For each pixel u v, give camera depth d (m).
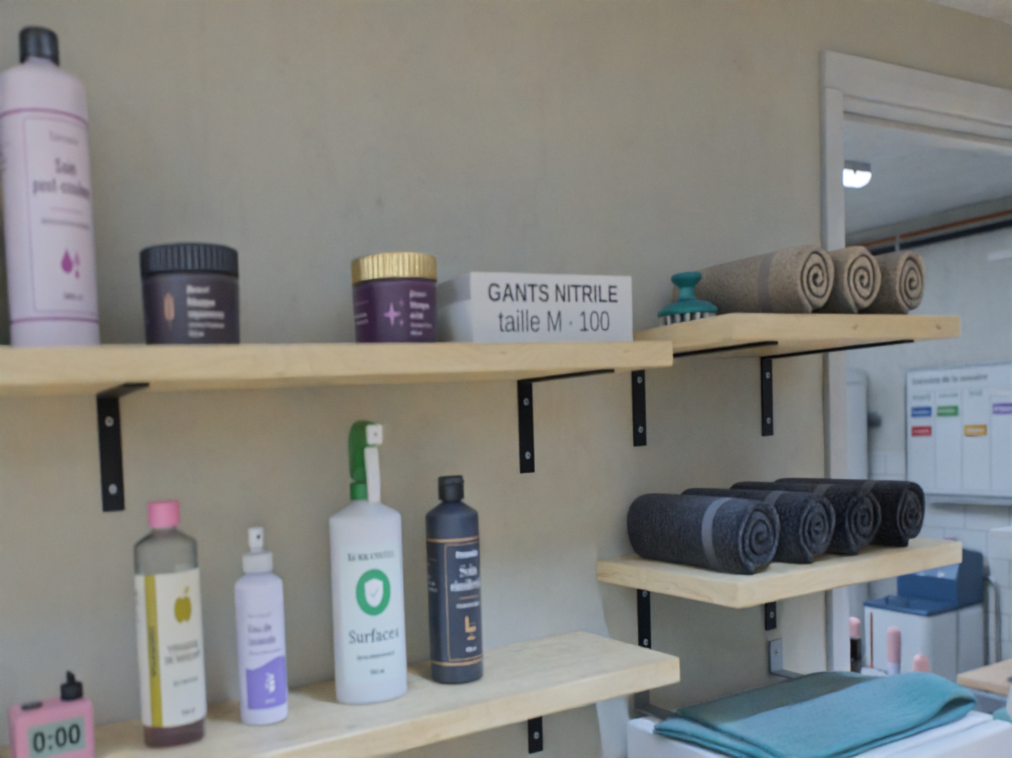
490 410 1.223
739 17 1.424
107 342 0.985
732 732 1.161
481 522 1.221
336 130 1.106
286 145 1.076
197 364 0.832
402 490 1.163
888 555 1.212
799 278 1.142
